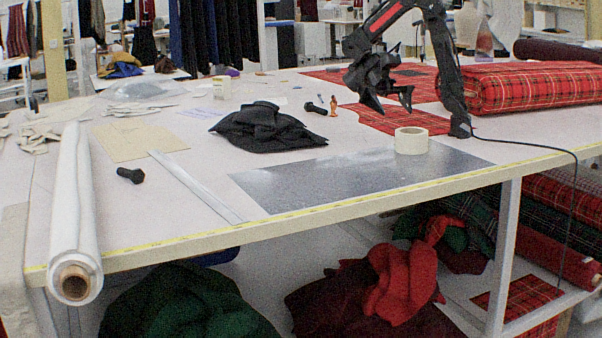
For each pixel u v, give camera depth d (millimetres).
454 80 1415
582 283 1699
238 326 1276
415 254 1512
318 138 1448
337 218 1042
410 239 2087
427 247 1542
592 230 1868
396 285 1461
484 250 1882
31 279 817
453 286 1863
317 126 1649
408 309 1488
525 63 1892
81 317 1739
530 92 1685
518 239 2002
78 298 693
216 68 6036
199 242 933
